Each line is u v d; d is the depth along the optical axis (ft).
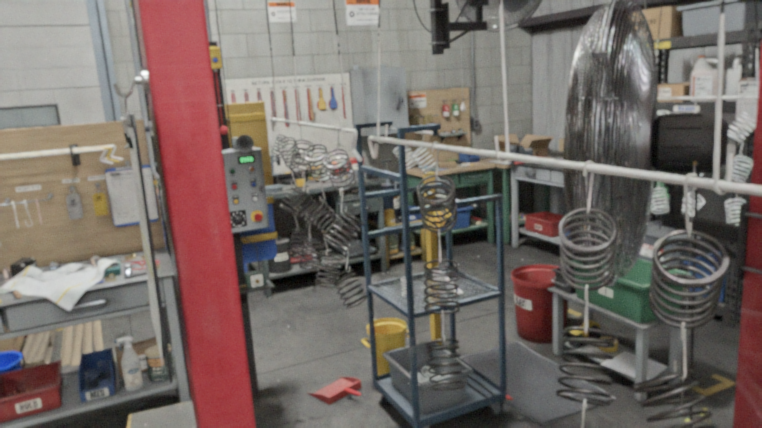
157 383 9.823
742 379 4.697
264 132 10.187
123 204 10.322
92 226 10.233
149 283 2.672
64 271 9.519
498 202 9.074
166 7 2.278
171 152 2.377
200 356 2.572
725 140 4.721
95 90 15.432
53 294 8.542
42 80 14.886
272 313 15.221
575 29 19.452
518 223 20.271
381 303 15.434
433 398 9.436
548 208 20.533
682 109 13.003
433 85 19.969
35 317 8.570
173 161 2.386
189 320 2.524
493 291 9.566
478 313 14.379
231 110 9.885
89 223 10.205
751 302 4.533
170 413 8.867
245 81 17.213
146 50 2.279
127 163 10.191
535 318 12.431
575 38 19.505
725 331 12.583
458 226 19.882
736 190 2.118
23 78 14.705
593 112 4.157
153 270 2.188
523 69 21.445
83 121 15.435
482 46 20.535
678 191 5.022
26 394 8.935
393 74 18.046
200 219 2.471
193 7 2.320
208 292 2.539
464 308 14.746
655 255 2.305
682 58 16.036
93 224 10.234
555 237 18.196
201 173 2.441
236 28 16.911
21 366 12.265
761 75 4.212
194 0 2.317
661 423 9.494
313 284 17.263
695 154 4.784
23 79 14.708
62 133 9.796
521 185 22.315
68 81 15.134
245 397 2.695
